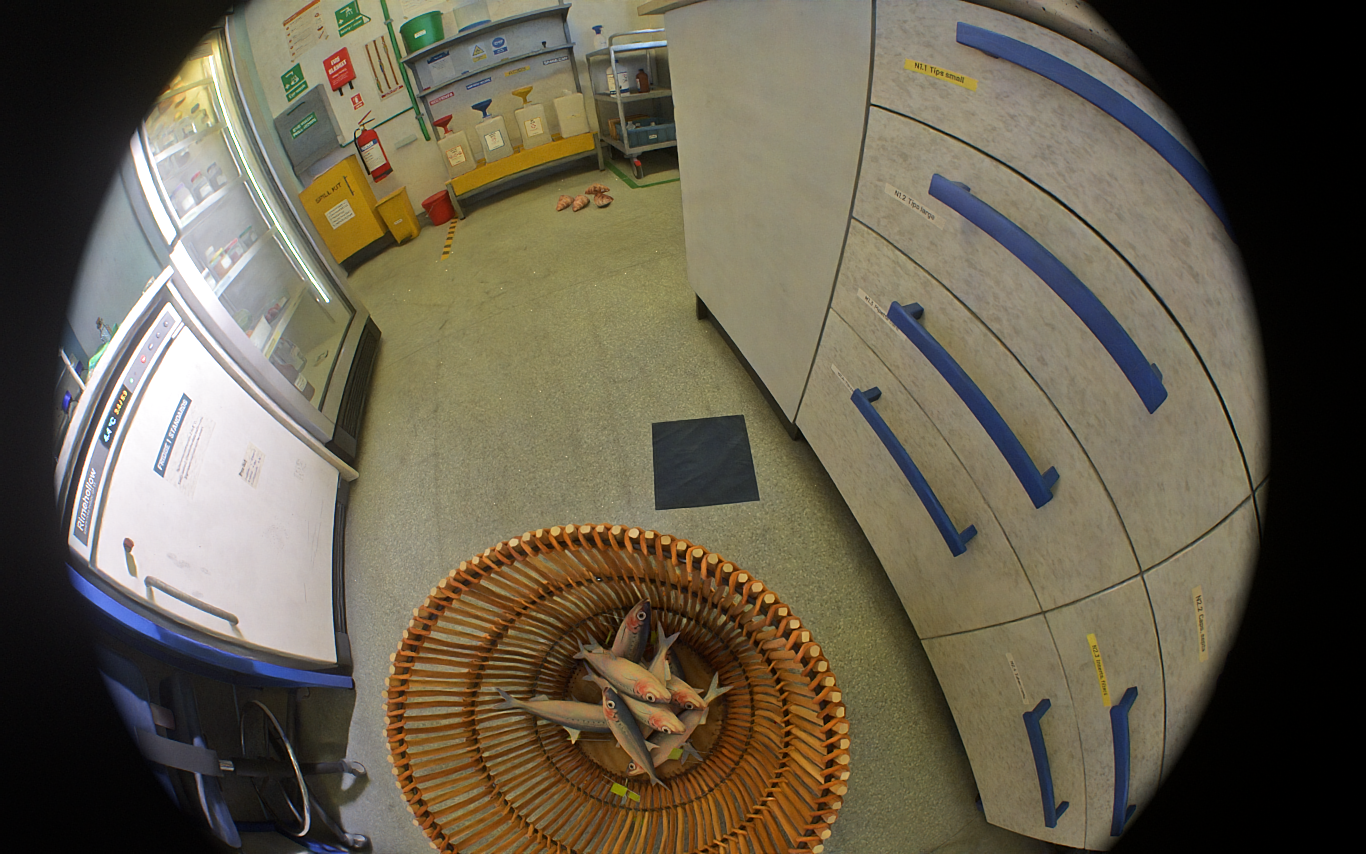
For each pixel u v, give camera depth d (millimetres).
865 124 267
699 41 401
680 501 808
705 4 317
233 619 295
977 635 343
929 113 188
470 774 299
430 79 1257
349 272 1967
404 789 198
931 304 313
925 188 247
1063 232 132
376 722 545
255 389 543
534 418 975
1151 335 82
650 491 830
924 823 332
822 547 717
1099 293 122
